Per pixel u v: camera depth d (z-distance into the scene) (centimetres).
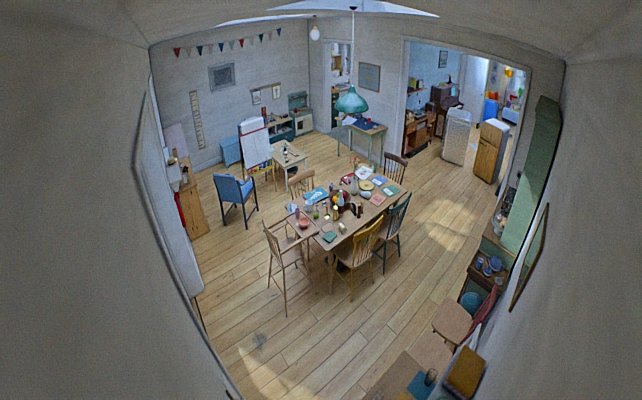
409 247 355.1
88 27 29.3
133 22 79.8
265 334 251.7
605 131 38.7
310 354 236.5
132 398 18.6
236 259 335.4
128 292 32.4
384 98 483.6
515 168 308.3
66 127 20.0
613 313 16.6
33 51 10.4
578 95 91.9
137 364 24.6
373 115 521.6
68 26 19.9
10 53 6.2
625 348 11.0
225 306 274.9
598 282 24.9
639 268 13.1
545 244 90.6
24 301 6.7
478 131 745.1
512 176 315.5
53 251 12.8
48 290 10.4
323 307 281.9
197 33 424.6
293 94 645.8
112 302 24.3
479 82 750.3
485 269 208.4
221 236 370.4
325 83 619.4
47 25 13.0
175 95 439.8
